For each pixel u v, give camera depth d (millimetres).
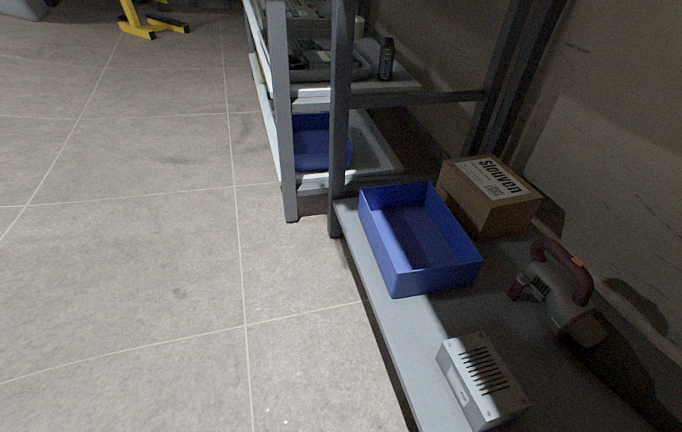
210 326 895
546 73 956
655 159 741
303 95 953
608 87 808
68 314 896
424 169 1498
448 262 876
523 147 1070
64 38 2210
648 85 741
